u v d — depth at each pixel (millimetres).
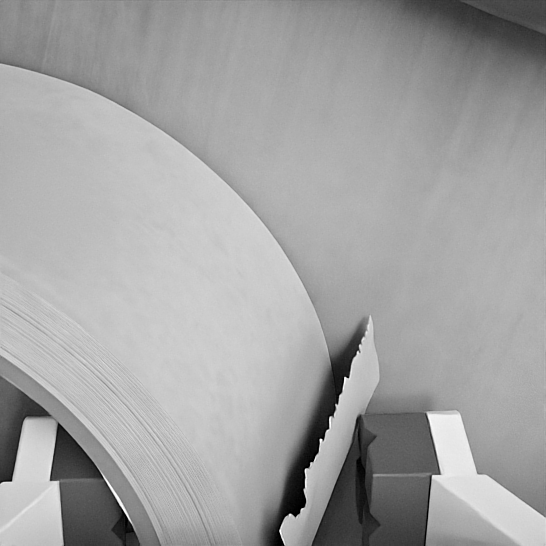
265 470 188
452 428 198
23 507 180
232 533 178
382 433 196
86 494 187
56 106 196
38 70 204
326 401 214
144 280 179
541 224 194
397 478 189
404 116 191
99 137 194
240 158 202
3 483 185
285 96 195
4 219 174
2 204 176
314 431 208
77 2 196
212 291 188
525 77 183
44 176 183
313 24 187
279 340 198
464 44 183
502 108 186
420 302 207
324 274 209
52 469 188
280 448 194
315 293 211
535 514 180
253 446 185
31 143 188
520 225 195
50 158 186
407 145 193
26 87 199
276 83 194
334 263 207
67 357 171
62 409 175
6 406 244
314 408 208
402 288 206
